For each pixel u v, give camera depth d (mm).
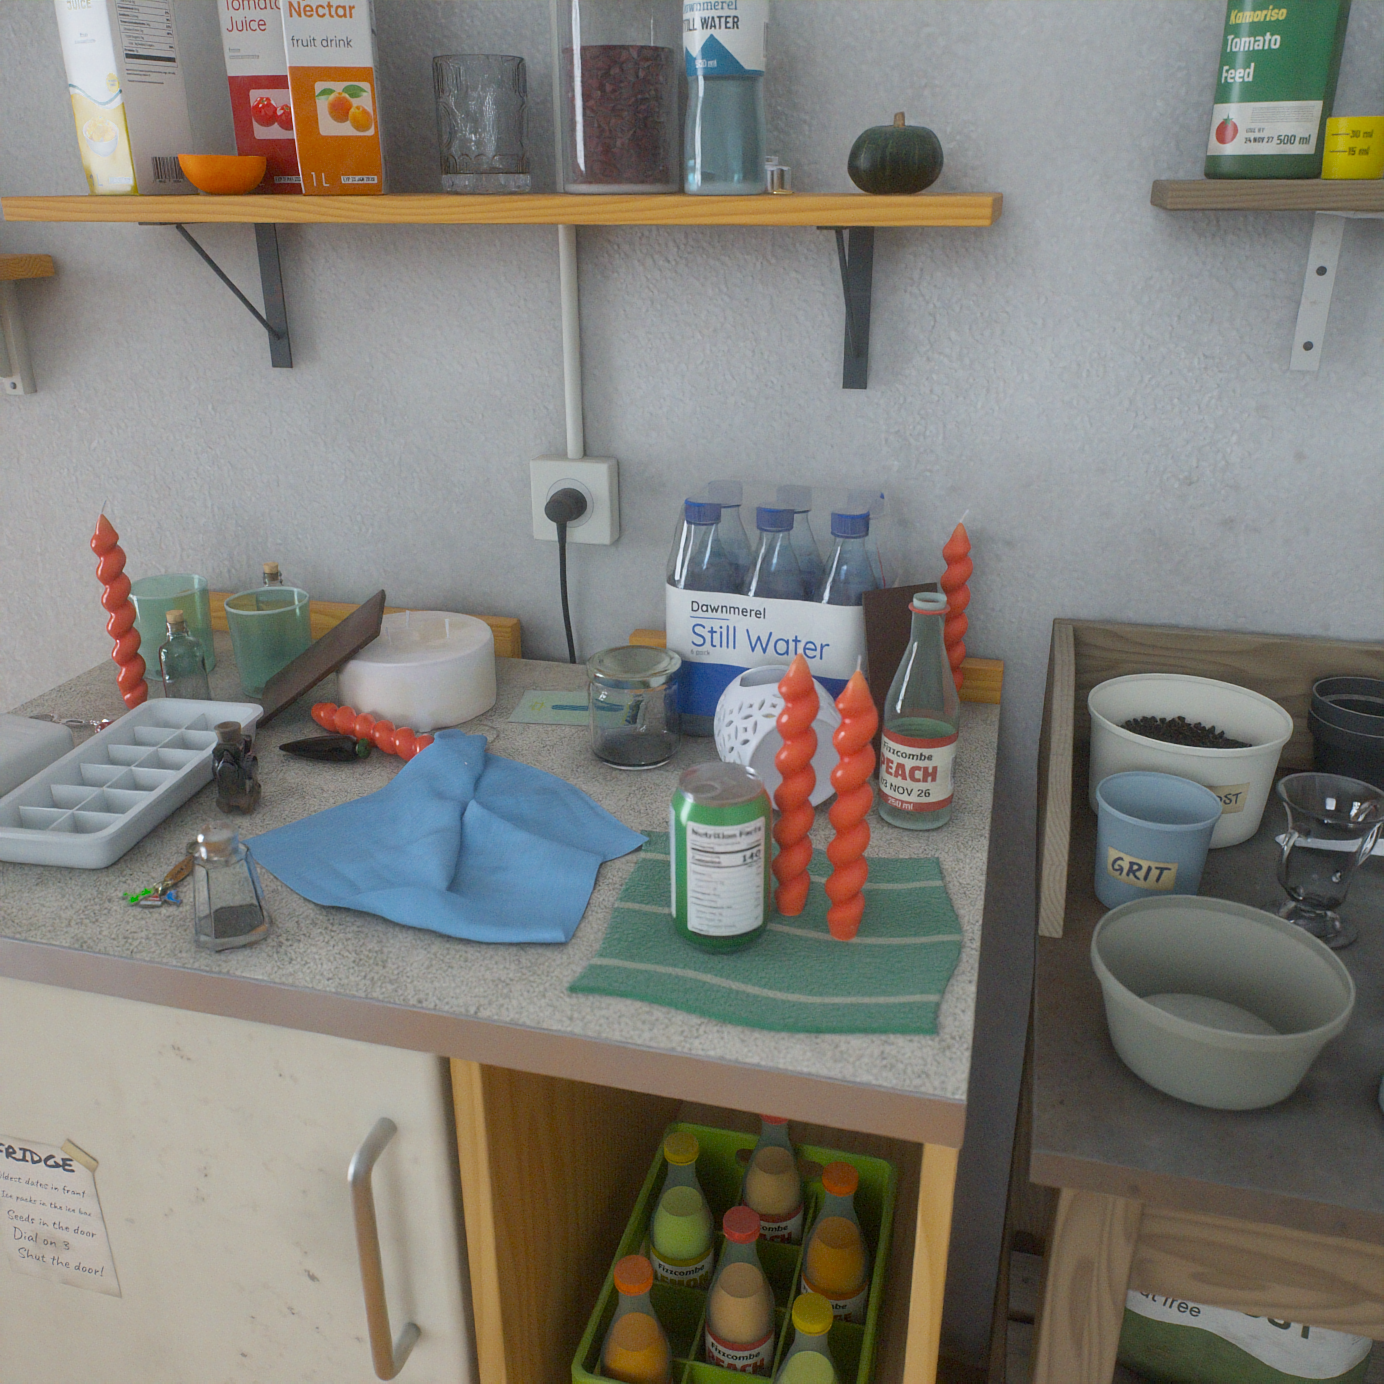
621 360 1219
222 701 1217
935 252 1108
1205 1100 736
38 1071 918
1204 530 1137
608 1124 1125
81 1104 919
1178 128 1025
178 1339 995
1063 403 1128
